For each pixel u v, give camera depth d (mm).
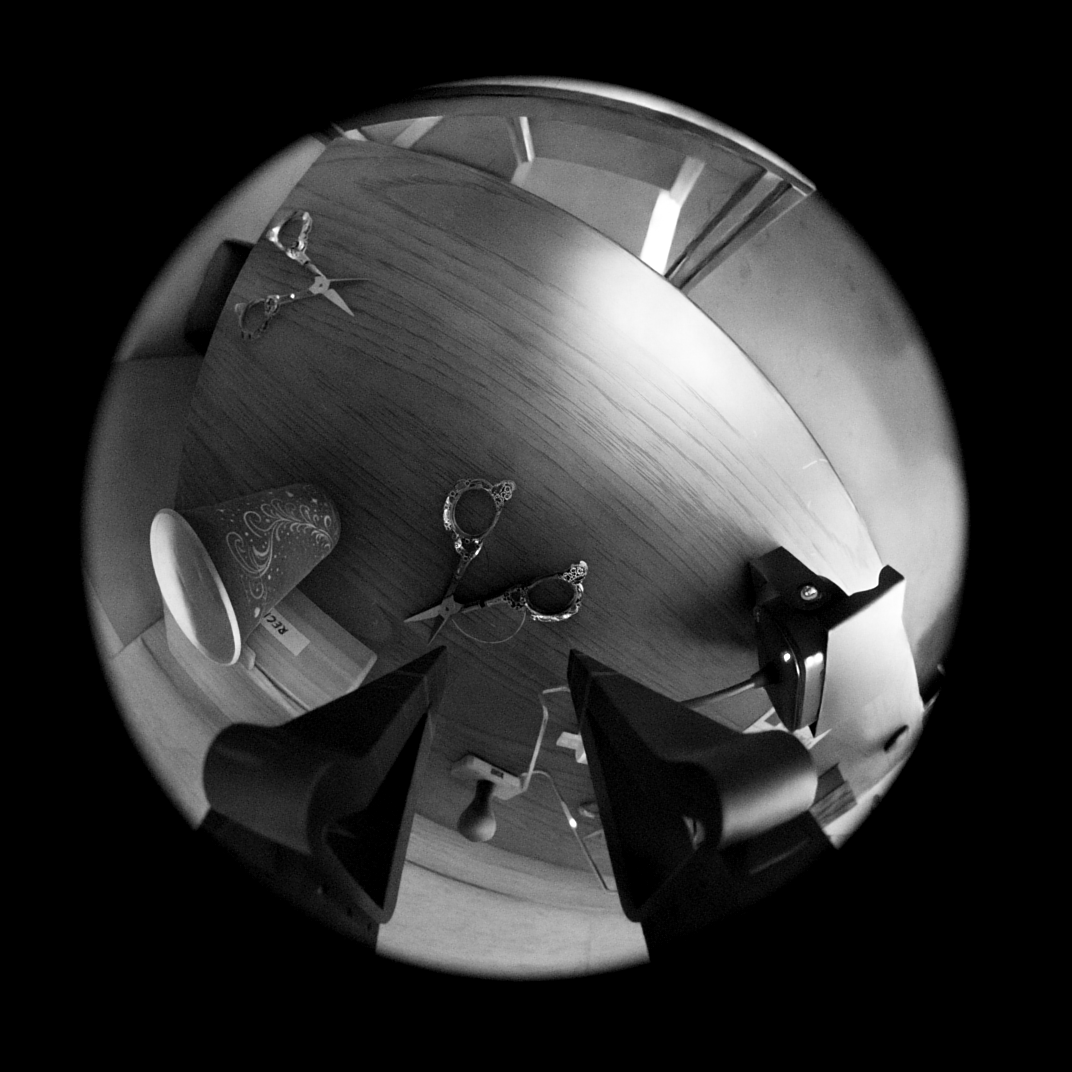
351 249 150
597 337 157
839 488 160
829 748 236
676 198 616
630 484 180
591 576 200
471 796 301
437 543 205
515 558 202
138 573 281
